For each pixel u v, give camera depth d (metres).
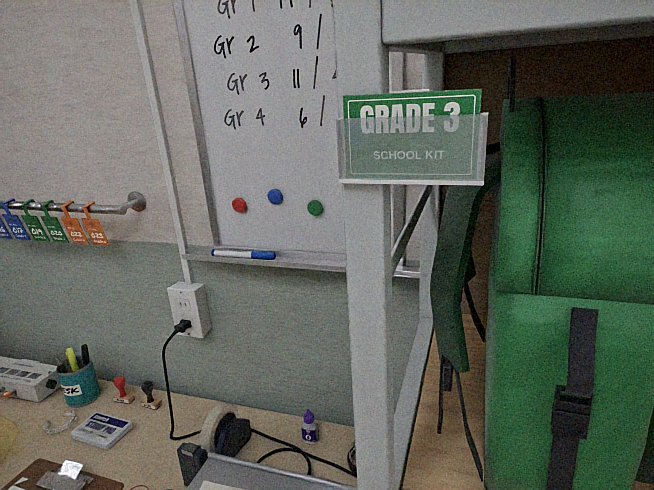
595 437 0.394
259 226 0.906
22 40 0.940
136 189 0.985
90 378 1.110
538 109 0.403
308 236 0.879
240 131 0.845
